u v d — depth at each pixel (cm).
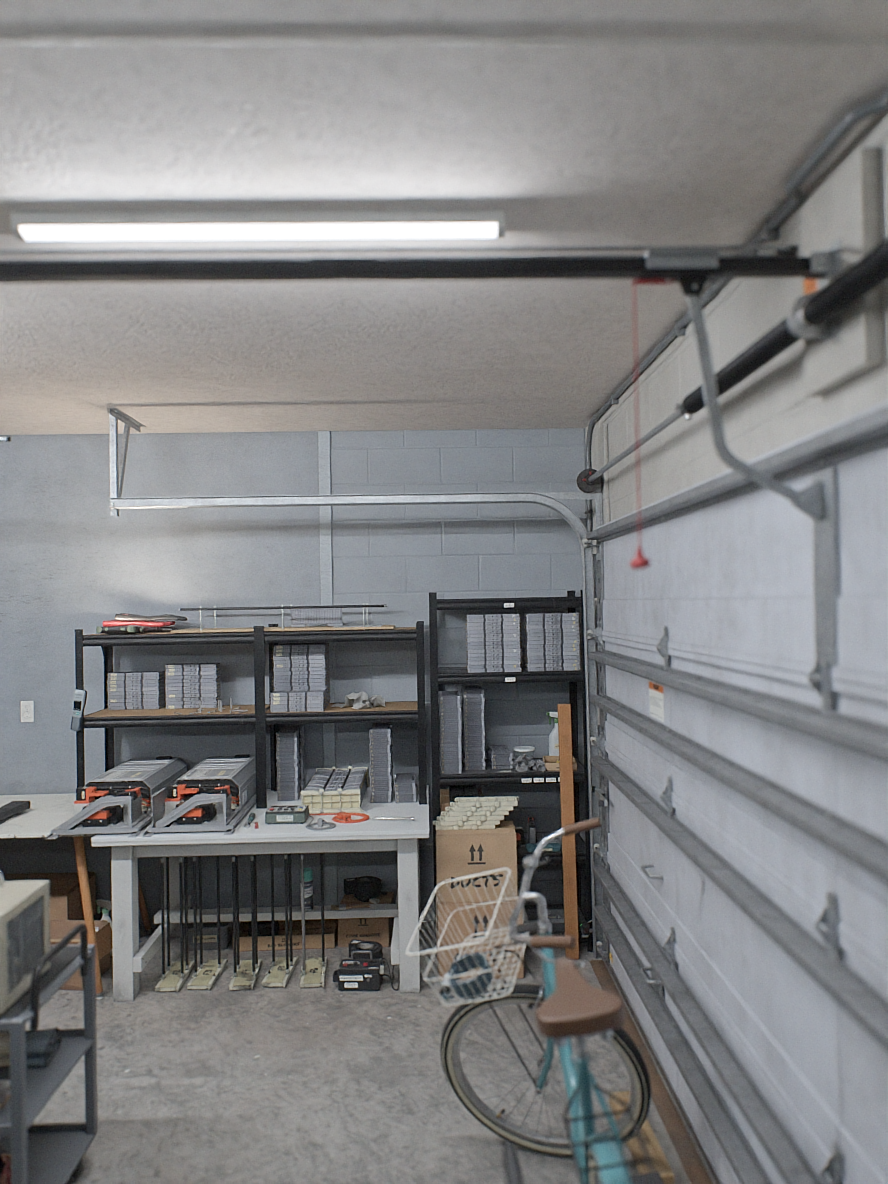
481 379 380.7
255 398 408.4
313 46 151.2
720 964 261.2
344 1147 285.8
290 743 453.2
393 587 488.6
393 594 488.6
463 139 182.6
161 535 485.2
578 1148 192.3
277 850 399.5
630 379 371.9
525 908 476.2
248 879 484.3
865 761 172.1
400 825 398.9
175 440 486.0
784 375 220.3
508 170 196.1
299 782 457.9
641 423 365.2
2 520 482.9
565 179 200.7
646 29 148.3
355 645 487.6
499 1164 275.8
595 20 145.7
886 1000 163.1
